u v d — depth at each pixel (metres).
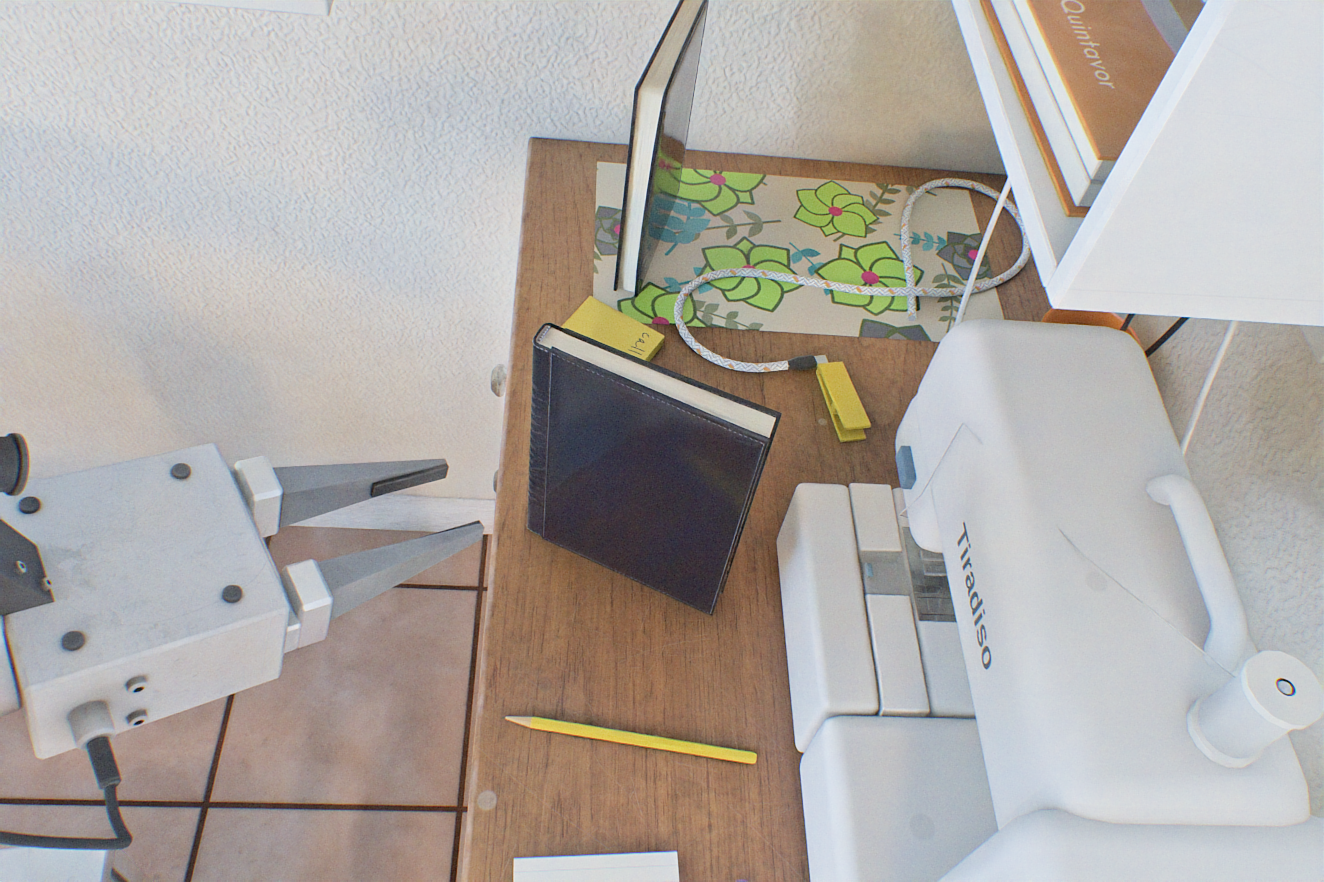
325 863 1.339
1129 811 0.418
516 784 0.681
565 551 0.786
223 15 0.954
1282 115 0.334
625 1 0.950
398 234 1.166
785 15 0.963
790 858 0.672
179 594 0.337
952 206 1.068
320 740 1.429
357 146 1.071
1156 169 0.351
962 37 0.984
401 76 1.007
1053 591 0.471
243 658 0.353
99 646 0.318
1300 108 0.332
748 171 1.067
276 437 1.456
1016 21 0.477
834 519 0.726
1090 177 0.410
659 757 0.701
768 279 0.977
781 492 0.839
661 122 0.795
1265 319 0.410
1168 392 0.840
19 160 1.077
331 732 1.437
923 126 1.063
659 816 0.679
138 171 1.091
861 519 0.729
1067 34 0.444
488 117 1.046
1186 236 0.375
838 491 0.741
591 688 0.725
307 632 0.370
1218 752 0.427
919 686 0.659
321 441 1.465
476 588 1.591
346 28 0.966
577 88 1.021
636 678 0.732
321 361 1.332
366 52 0.986
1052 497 0.500
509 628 0.744
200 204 1.127
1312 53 0.317
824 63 1.004
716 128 1.061
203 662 0.341
